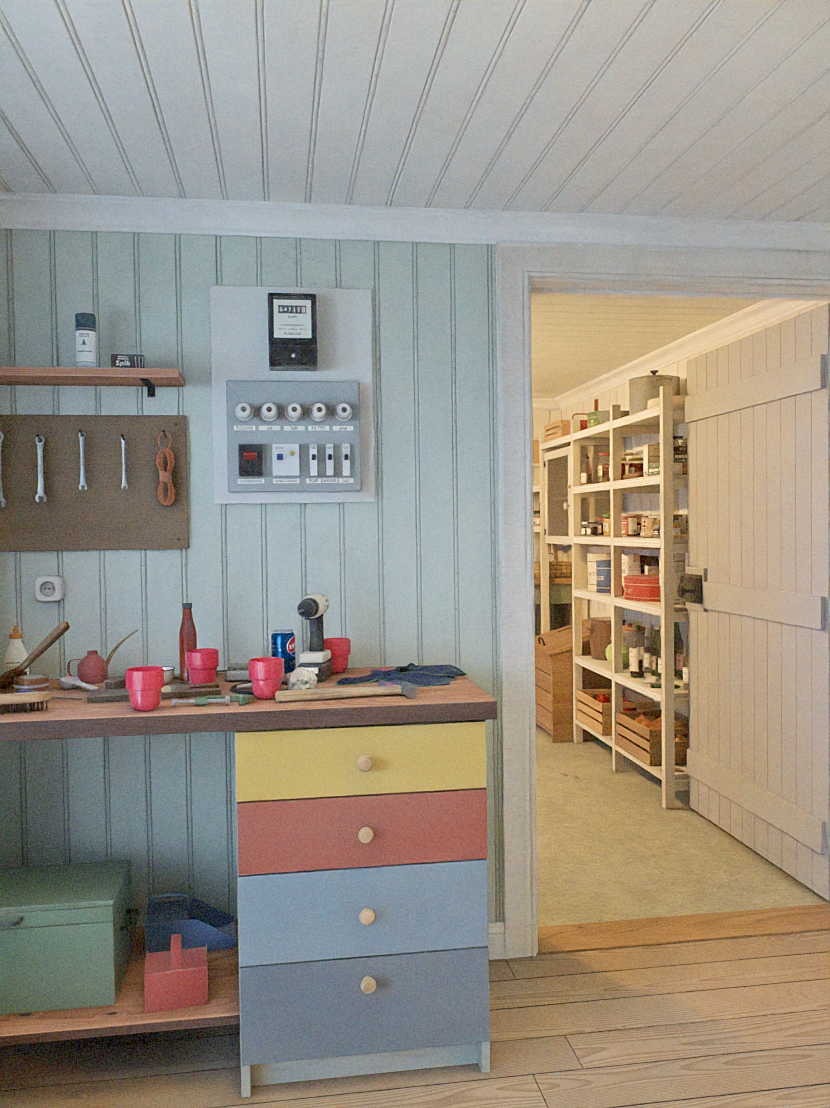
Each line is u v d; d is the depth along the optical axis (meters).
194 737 2.547
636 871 3.334
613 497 4.623
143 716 1.960
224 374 2.518
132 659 2.517
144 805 2.532
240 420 2.494
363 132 2.046
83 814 2.509
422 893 2.070
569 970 2.603
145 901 2.538
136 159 2.177
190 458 2.526
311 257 2.561
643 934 2.810
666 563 4.024
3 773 2.475
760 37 1.666
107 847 2.522
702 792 3.916
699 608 3.878
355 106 1.918
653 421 4.467
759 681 3.432
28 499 2.451
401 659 2.628
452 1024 2.088
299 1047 2.037
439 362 2.622
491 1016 2.366
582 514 5.346
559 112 1.958
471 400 2.638
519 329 2.639
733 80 1.827
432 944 2.076
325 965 2.041
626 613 5.345
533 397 6.368
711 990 2.482
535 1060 2.169
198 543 2.535
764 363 3.357
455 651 2.653
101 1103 2.029
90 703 2.106
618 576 4.637
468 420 2.638
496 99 1.893
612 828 3.807
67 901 2.080
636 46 1.692
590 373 5.384
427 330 2.615
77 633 2.494
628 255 2.680
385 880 2.057
